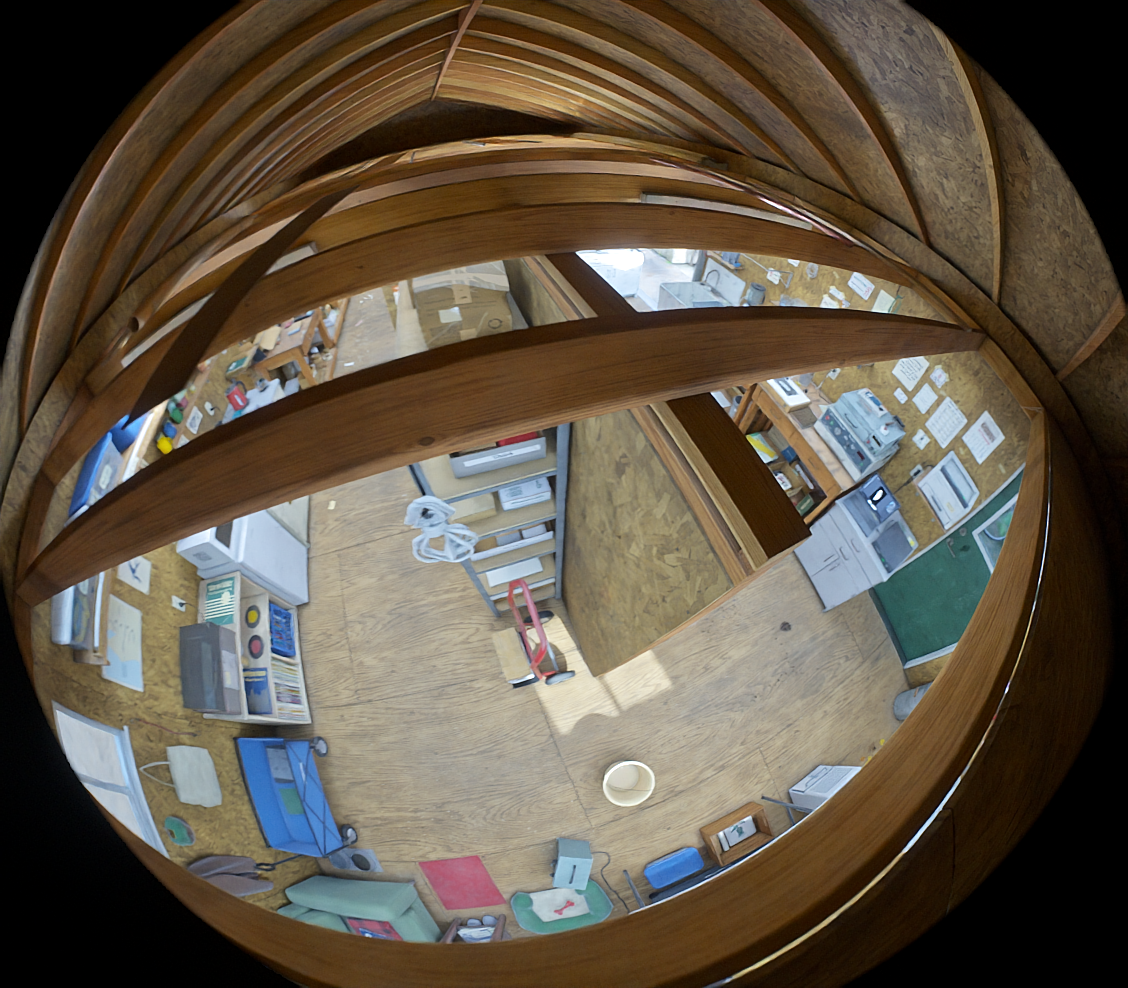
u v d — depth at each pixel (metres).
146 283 0.918
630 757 1.792
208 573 1.456
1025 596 0.184
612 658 1.370
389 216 1.016
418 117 4.156
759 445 2.926
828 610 2.341
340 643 2.075
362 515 2.686
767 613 2.354
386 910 0.646
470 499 1.359
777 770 1.650
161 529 0.297
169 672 0.865
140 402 0.319
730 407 3.307
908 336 0.639
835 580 2.166
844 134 0.841
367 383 0.326
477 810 1.527
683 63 1.002
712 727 1.890
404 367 0.340
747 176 2.251
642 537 0.744
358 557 2.474
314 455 0.359
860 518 1.952
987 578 1.251
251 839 0.639
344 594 2.291
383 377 0.331
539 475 1.160
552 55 1.421
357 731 1.729
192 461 0.268
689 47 0.789
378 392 0.336
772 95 0.863
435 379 0.354
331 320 3.992
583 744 1.843
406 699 1.921
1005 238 0.397
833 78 0.417
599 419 0.802
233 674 1.153
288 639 1.881
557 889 1.165
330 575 2.362
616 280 4.506
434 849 1.300
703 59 0.864
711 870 1.196
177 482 0.271
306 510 2.550
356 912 0.562
